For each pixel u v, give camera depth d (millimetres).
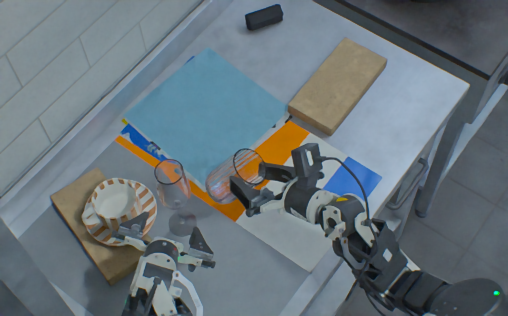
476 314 979
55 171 1524
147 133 1587
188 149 1563
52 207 1508
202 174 1531
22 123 1411
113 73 1581
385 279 1166
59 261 1447
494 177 2472
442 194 2445
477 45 1725
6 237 663
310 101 1584
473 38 1736
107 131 1599
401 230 2272
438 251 2343
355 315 2246
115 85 1612
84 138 1549
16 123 1396
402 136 1570
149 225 1438
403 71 1656
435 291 1084
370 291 1210
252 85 1645
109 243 1415
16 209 1479
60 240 1469
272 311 1382
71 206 1471
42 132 1480
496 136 2553
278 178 1221
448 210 2415
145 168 1548
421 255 2338
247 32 1728
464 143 2339
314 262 1429
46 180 1514
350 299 2272
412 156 1544
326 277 1415
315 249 1443
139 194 1474
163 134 1584
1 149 1400
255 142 1568
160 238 1202
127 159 1560
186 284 1106
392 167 1532
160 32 1650
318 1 1887
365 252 1126
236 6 1769
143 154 1565
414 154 1546
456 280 2292
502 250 2338
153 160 1557
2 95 1320
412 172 1948
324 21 1737
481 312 978
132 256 1412
